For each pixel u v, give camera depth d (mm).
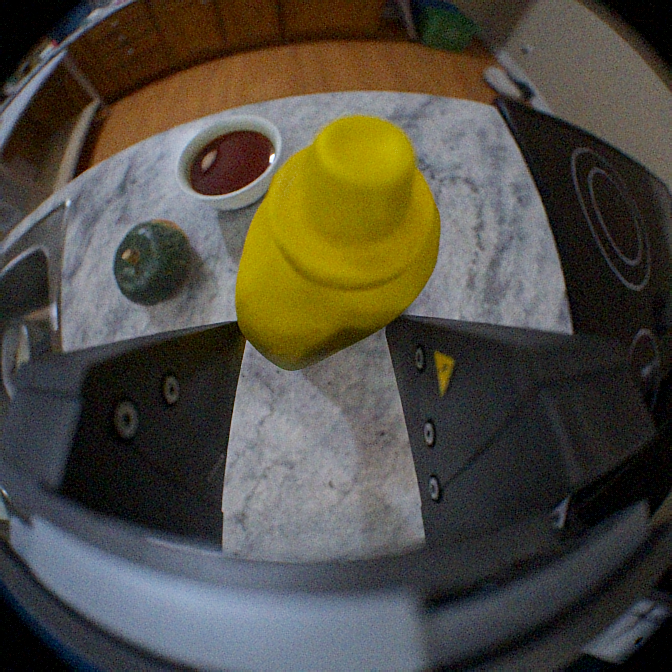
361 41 1195
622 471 241
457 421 57
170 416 54
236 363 108
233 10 690
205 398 75
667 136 344
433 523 67
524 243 248
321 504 229
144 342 52
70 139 818
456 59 1247
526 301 247
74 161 844
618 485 235
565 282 254
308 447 229
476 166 246
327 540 229
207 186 186
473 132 248
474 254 243
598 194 258
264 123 177
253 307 89
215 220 226
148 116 1085
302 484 228
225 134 187
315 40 1171
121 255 174
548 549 137
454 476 57
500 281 245
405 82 1204
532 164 246
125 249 174
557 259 252
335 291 75
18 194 679
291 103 233
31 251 205
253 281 85
